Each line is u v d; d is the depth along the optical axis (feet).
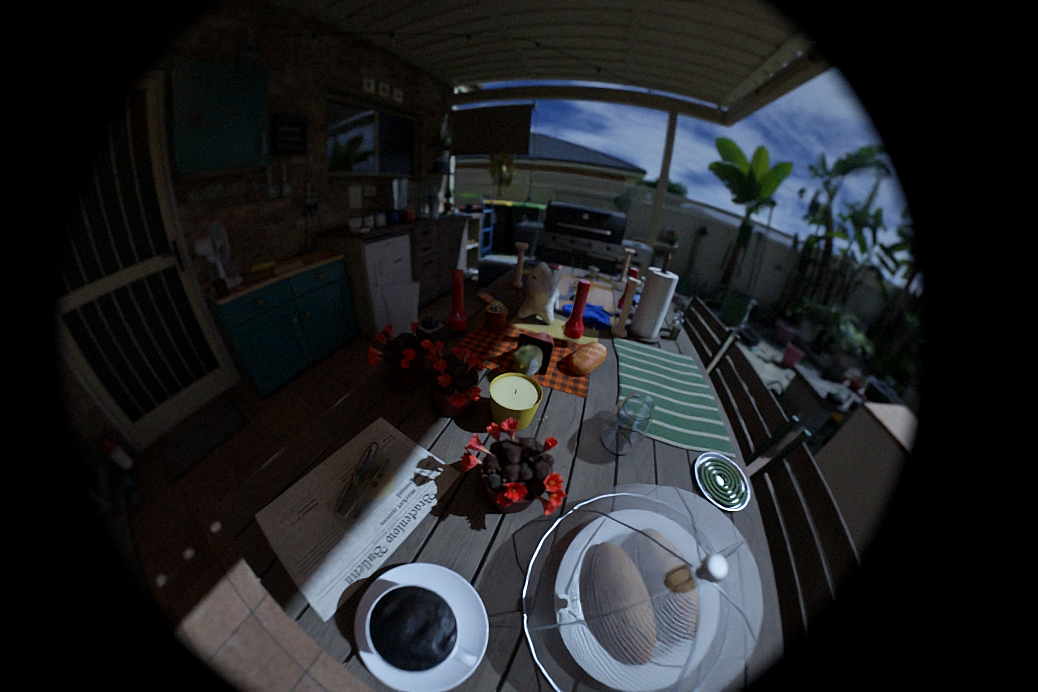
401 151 7.644
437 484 1.152
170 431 2.838
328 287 5.100
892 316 5.498
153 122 1.383
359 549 0.809
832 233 6.312
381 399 1.655
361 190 6.515
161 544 1.286
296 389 4.653
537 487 0.917
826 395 2.775
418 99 6.897
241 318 3.364
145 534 1.232
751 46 1.908
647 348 2.430
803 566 0.557
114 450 1.527
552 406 1.710
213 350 3.773
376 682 0.372
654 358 2.278
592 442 1.441
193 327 3.295
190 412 3.313
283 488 0.980
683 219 12.644
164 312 2.669
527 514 1.053
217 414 3.550
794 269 10.056
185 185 2.405
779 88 2.112
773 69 2.102
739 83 3.212
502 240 15.984
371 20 3.309
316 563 0.705
